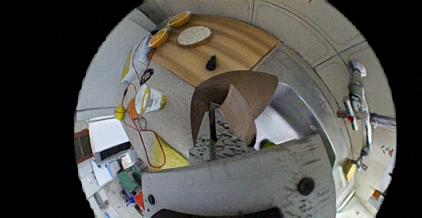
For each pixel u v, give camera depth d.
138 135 0.200
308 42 0.084
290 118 0.297
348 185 0.215
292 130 0.327
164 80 0.167
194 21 0.110
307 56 0.122
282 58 0.146
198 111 0.176
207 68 0.136
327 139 0.184
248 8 0.068
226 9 0.084
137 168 1.329
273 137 0.339
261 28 0.123
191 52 0.137
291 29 0.081
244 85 0.152
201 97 0.137
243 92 0.156
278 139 0.339
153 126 0.191
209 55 0.139
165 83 0.169
